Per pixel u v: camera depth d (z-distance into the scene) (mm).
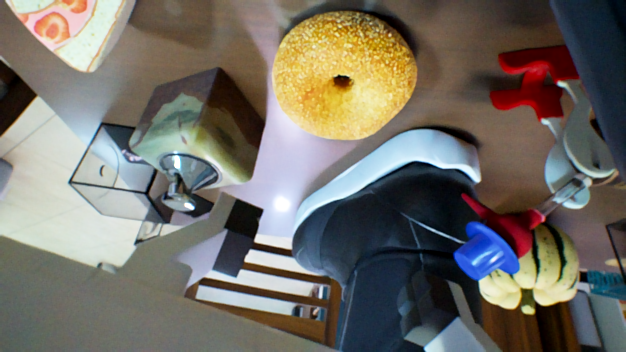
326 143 356
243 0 233
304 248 438
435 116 303
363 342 262
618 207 389
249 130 313
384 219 301
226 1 235
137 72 303
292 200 476
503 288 404
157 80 309
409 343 238
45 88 338
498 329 2331
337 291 955
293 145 366
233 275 105
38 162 2139
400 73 222
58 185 2399
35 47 293
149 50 280
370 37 210
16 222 3256
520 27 224
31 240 3743
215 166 280
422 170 298
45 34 190
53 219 3041
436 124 311
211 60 281
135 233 3085
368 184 363
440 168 295
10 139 1940
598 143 191
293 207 495
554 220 432
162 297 63
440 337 110
